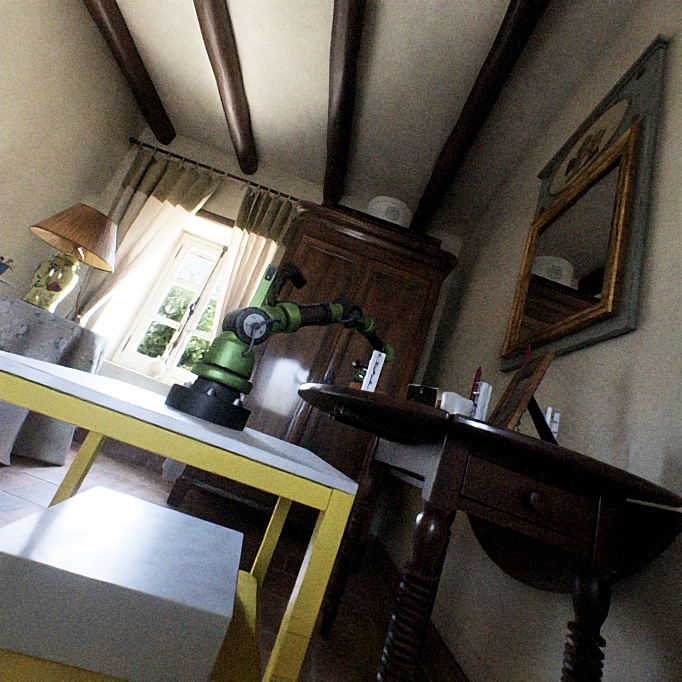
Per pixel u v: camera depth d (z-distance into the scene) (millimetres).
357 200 3252
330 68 2063
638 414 794
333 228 2473
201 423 553
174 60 2545
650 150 1053
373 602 1622
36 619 459
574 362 1075
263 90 2520
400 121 2374
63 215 2129
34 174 2443
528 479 678
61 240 2360
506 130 2182
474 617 1105
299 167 3127
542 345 1228
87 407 455
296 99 2495
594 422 912
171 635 488
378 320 2339
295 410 2132
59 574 475
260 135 2933
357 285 2370
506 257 1973
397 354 2281
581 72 1778
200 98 2788
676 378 736
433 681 1165
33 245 2619
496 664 942
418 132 2404
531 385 726
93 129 2755
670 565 622
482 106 1948
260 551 921
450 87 2062
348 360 2247
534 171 2031
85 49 2476
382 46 1984
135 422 464
